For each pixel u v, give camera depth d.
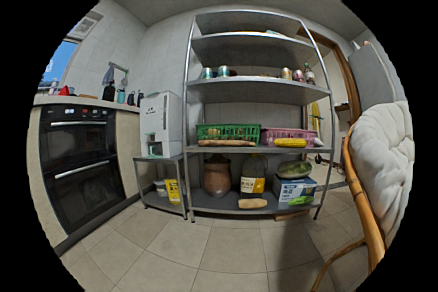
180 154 0.768
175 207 0.668
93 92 0.529
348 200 0.527
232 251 0.411
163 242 0.431
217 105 0.876
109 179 0.593
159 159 0.601
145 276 0.194
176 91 0.905
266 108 0.822
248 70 0.788
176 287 0.190
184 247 0.424
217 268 0.314
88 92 0.465
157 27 0.784
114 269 0.138
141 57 0.893
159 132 0.607
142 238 0.416
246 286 0.211
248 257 0.365
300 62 0.559
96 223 0.330
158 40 0.827
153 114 0.596
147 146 0.658
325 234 0.349
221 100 0.790
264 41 0.444
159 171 1.055
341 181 0.908
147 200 0.705
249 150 0.511
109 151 0.507
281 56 0.560
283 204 0.577
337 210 0.490
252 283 0.221
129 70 0.926
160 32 0.800
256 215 0.687
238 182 0.948
